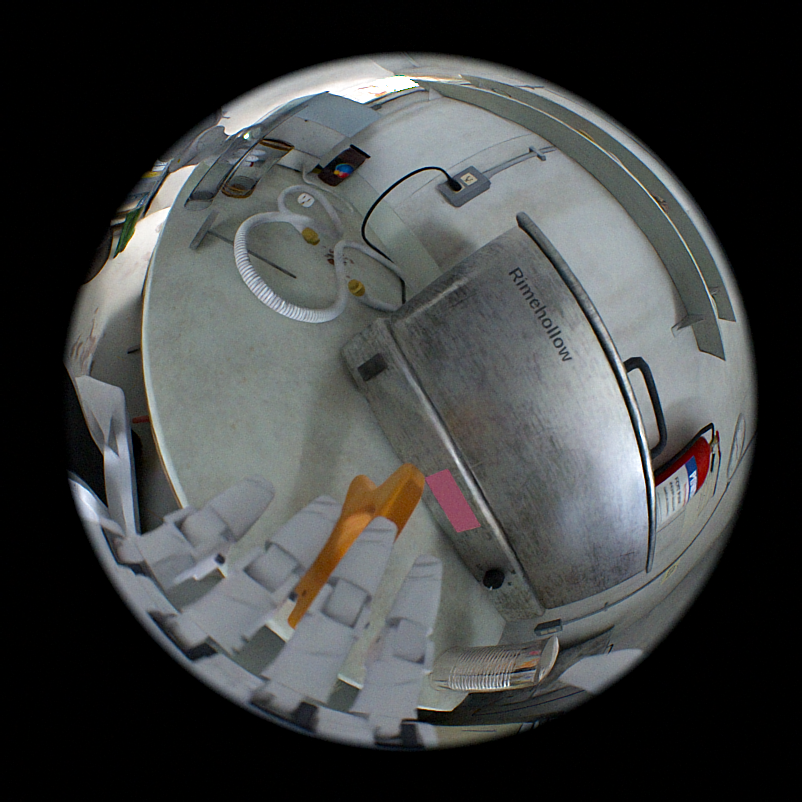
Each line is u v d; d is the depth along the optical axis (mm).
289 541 60
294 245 307
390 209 589
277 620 105
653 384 169
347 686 528
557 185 394
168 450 107
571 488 189
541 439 195
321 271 331
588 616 535
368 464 242
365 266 456
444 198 536
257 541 130
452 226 551
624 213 322
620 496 167
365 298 358
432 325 216
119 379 470
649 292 366
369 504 136
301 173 474
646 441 150
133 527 221
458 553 260
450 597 227
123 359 501
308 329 261
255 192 280
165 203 522
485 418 213
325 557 127
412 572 72
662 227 183
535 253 164
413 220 589
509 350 192
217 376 158
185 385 133
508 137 382
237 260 188
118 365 468
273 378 201
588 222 395
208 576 524
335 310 289
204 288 168
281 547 57
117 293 386
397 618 54
